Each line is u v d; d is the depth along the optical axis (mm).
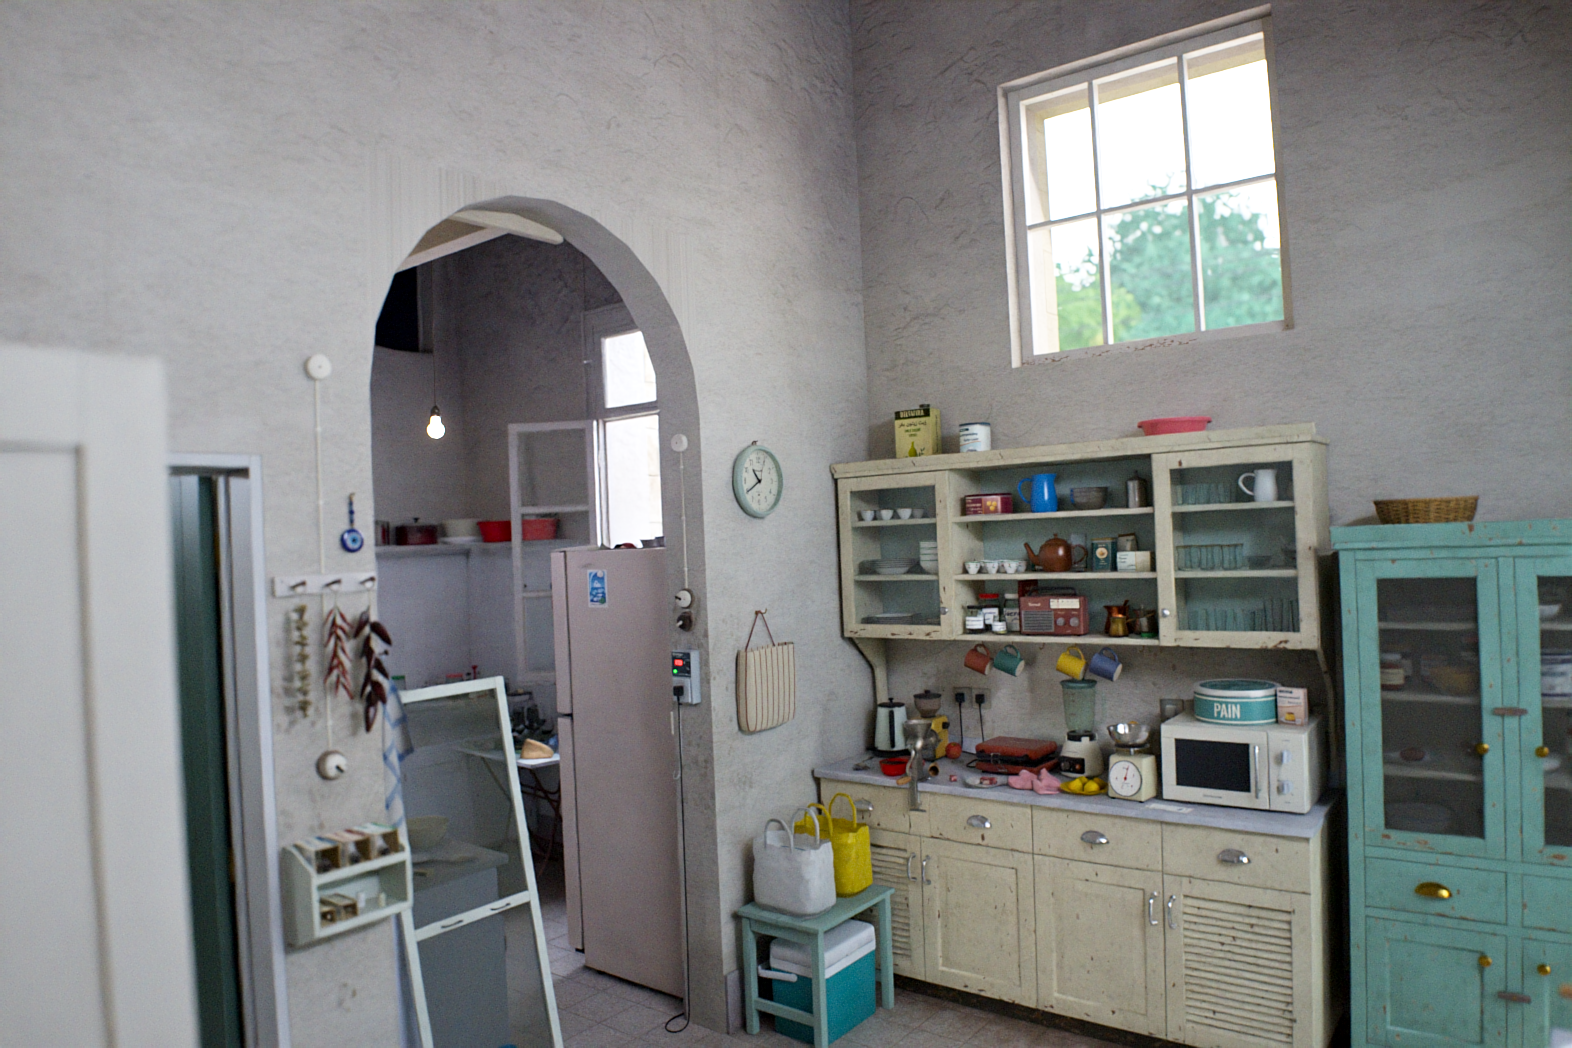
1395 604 3073
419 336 6577
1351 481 3514
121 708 1301
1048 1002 3652
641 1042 3750
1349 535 3119
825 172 4545
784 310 4265
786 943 3790
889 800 4056
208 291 2446
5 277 2103
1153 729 3581
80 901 1259
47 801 1236
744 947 3800
